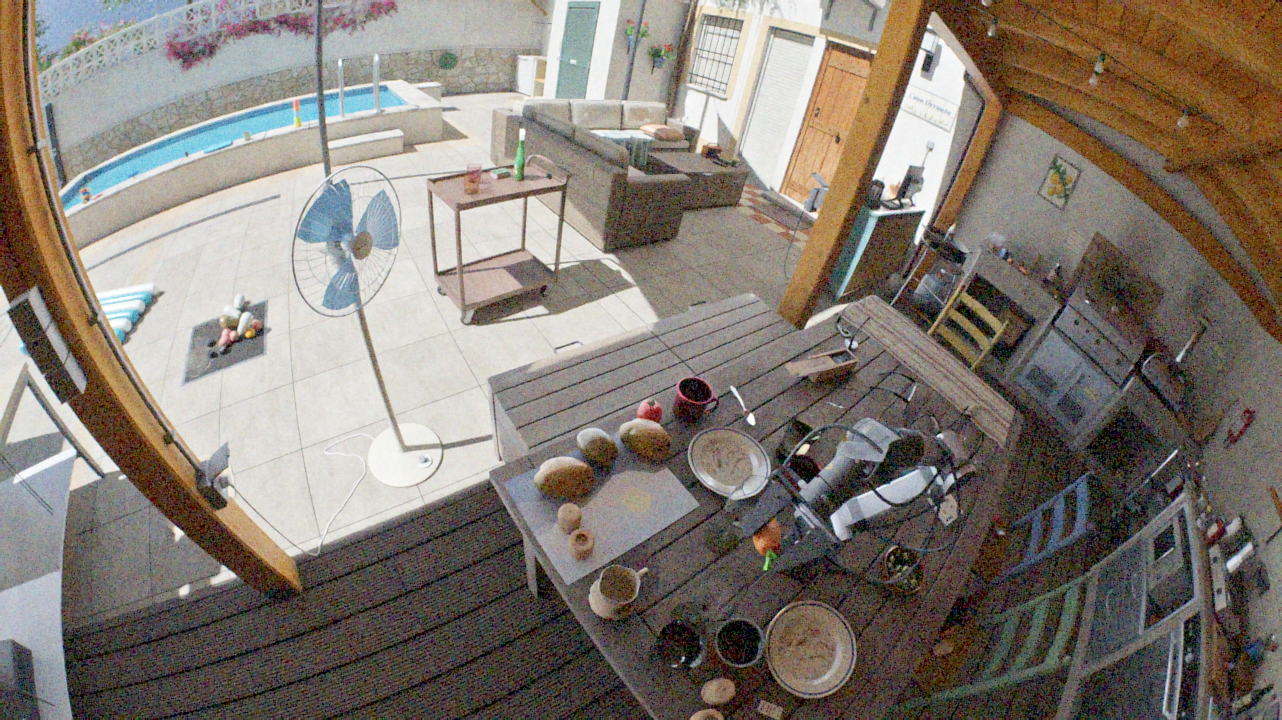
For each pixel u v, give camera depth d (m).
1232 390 1.116
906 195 3.108
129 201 2.406
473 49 7.218
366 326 1.175
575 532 0.730
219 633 0.846
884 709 0.561
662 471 0.929
